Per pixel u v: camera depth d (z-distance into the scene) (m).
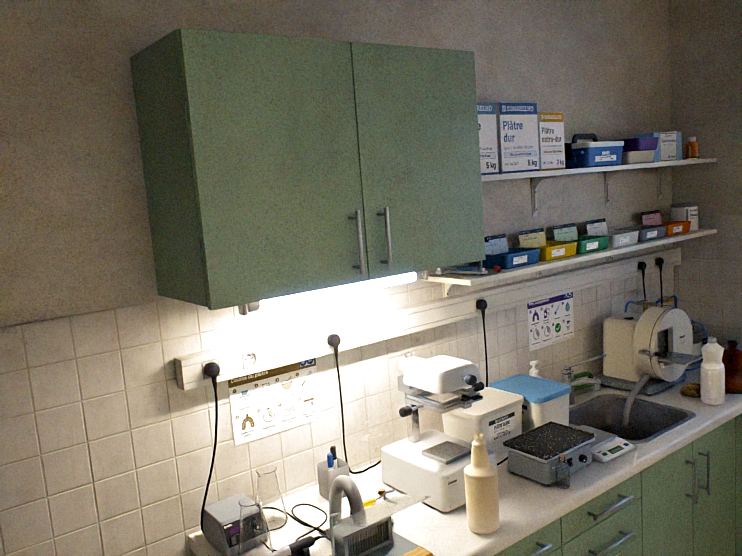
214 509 1.814
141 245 1.746
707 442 2.447
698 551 2.458
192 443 1.857
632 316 2.864
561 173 2.403
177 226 1.601
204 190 1.485
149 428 1.781
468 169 1.978
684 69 3.185
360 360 2.196
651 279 3.240
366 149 1.748
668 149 2.965
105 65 1.664
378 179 1.778
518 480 2.046
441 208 1.922
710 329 3.256
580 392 2.792
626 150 2.781
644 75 3.111
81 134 1.640
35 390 1.605
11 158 1.551
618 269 2.977
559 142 2.478
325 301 2.097
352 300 2.161
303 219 1.645
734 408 2.505
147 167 1.707
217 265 1.515
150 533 1.800
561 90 2.750
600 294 2.991
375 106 1.757
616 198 3.034
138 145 1.726
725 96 3.054
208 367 1.797
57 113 1.604
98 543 1.718
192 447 1.858
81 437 1.676
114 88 1.681
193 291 1.579
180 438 1.835
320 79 1.650
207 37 1.468
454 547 1.702
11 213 1.558
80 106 1.635
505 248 2.515
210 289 1.508
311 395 2.085
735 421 2.578
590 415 2.668
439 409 1.870
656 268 3.168
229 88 1.506
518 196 2.628
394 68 1.788
